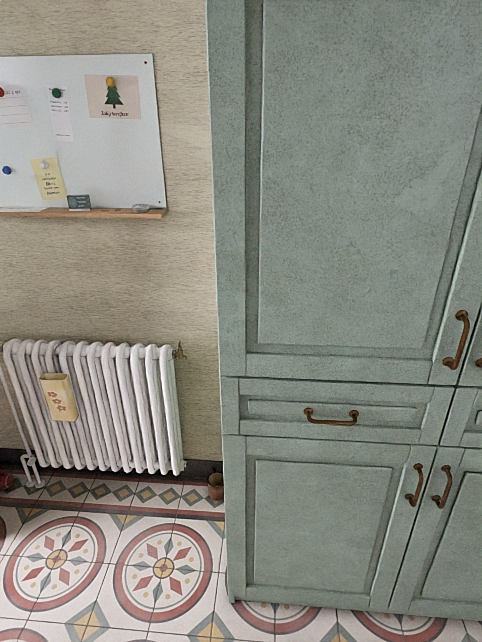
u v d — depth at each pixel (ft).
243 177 2.253
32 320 4.930
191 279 4.491
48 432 5.527
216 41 1.963
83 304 4.761
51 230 4.355
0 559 4.930
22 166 4.044
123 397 4.736
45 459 5.528
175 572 4.772
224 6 1.895
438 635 4.188
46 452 5.512
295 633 4.216
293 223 2.359
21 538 5.163
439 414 2.917
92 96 3.688
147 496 5.689
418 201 2.243
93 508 5.531
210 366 5.032
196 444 5.693
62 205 4.200
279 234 2.397
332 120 2.089
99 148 3.900
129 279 4.555
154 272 4.488
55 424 5.057
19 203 4.229
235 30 1.935
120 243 4.359
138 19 3.395
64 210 4.104
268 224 2.374
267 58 1.985
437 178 2.178
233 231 2.403
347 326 2.650
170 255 4.376
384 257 2.409
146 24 3.407
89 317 4.840
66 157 3.967
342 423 2.880
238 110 2.096
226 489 3.491
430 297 2.505
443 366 2.723
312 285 2.534
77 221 4.282
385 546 3.676
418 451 3.101
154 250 4.364
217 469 5.863
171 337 4.877
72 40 3.507
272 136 2.149
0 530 5.262
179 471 5.373
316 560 3.875
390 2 1.843
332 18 1.889
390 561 3.773
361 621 4.307
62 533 5.217
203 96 3.626
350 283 2.506
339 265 2.457
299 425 3.077
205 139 3.795
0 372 4.918
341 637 4.181
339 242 2.389
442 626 4.258
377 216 2.300
